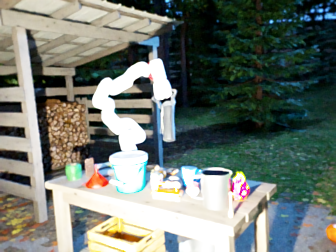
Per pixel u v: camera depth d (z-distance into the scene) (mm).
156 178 1695
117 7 3603
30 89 3087
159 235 2021
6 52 4679
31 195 3226
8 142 3333
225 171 1474
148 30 4791
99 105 1928
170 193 1534
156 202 1533
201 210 1411
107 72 8986
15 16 2973
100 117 5704
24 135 4858
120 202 1598
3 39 4067
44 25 3215
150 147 5107
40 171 3214
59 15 3345
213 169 1504
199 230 1389
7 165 3418
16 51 3016
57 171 5105
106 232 2158
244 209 1402
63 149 5501
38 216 3242
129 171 1655
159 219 1520
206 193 1407
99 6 3431
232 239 1325
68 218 2019
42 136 5090
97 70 9216
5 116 3287
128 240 2247
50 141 5249
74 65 5946
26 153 4879
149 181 1872
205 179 1396
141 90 5036
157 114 4824
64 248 2008
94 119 5807
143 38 4507
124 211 1658
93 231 2022
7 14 2914
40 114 5095
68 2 3200
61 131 5407
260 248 1732
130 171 1656
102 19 3775
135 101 5147
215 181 1374
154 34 4757
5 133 4690
